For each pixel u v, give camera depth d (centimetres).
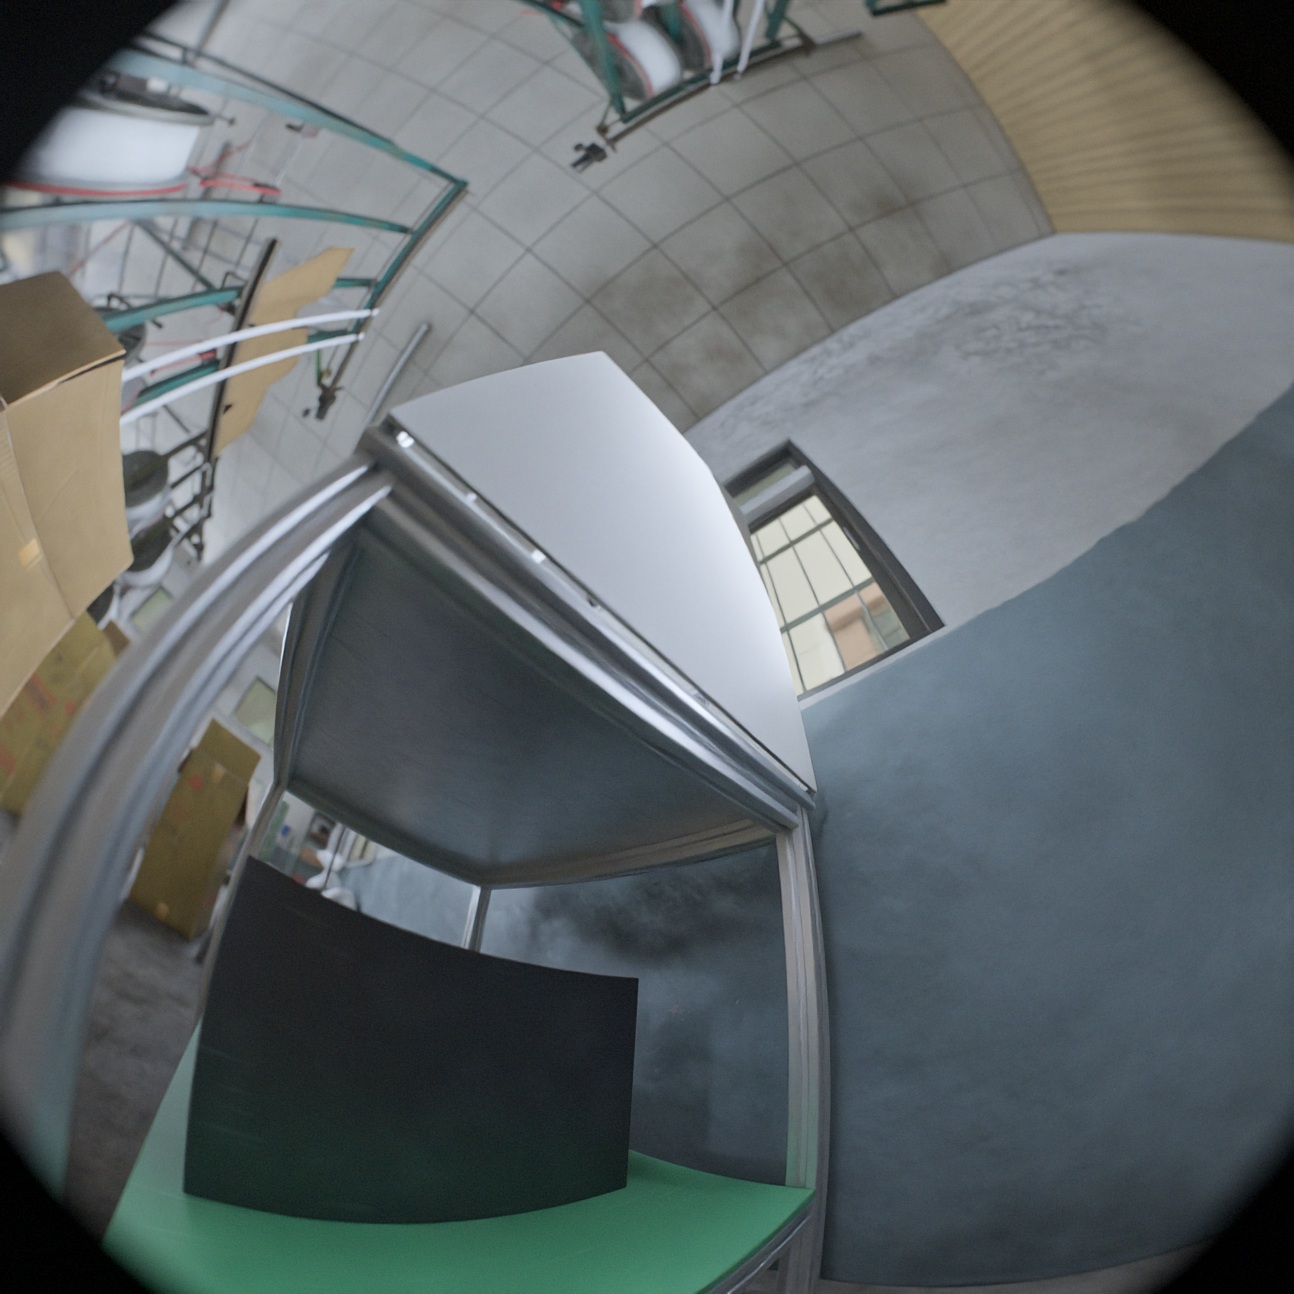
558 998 26.6
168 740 6.4
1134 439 31.7
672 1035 43.2
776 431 151.0
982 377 75.5
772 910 48.7
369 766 47.8
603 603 29.1
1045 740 34.1
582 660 26.6
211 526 284.5
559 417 39.0
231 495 262.5
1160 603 24.7
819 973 32.0
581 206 141.3
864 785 51.2
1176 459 22.8
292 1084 7.3
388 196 106.1
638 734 31.3
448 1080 15.3
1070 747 30.9
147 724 5.5
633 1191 14.3
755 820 41.9
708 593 48.9
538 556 124.7
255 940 11.9
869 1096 22.3
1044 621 40.9
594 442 43.4
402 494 19.5
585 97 72.5
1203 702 15.8
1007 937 25.2
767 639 62.0
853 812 49.9
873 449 95.5
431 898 119.3
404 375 218.5
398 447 19.2
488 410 28.0
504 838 61.4
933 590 59.8
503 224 145.5
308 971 13.6
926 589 61.0
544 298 190.0
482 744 39.8
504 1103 16.6
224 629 9.2
